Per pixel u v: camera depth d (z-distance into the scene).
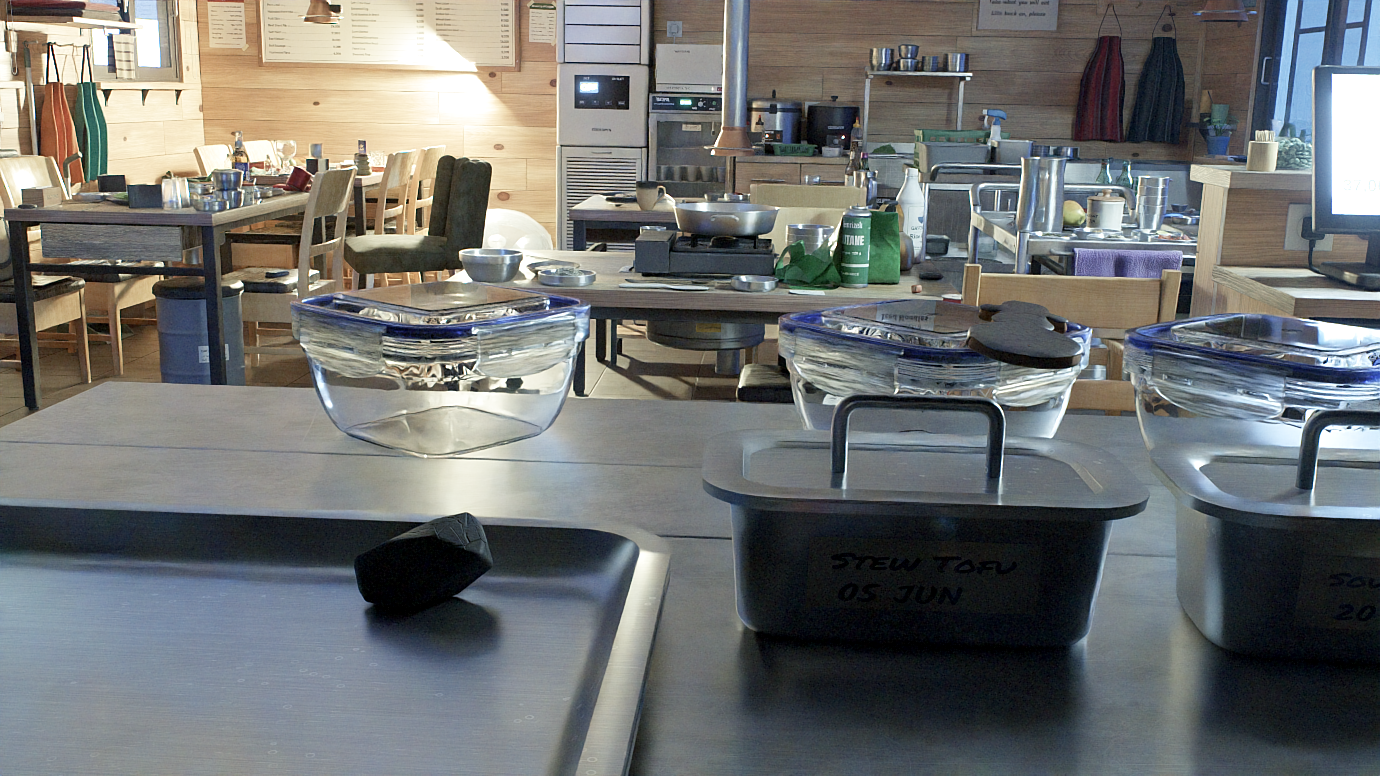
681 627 0.558
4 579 0.573
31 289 4.802
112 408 0.908
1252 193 2.433
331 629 0.528
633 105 7.330
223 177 4.855
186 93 7.579
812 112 7.275
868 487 0.541
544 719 0.457
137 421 0.875
